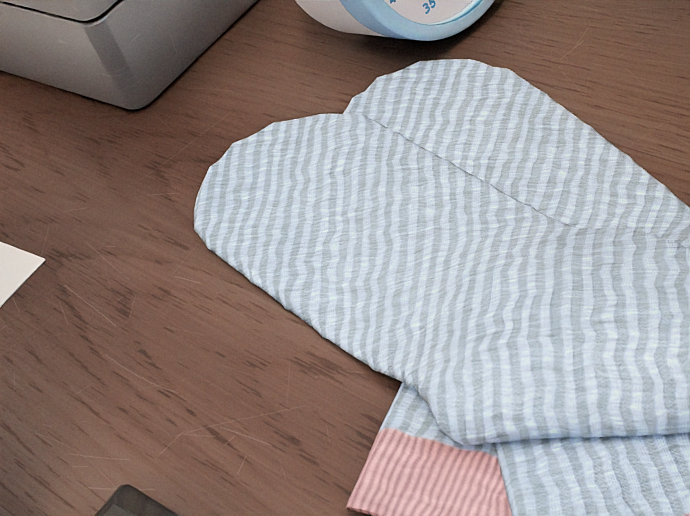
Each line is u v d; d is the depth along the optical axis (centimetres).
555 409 32.6
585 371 32.6
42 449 39.8
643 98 44.2
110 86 51.1
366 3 45.5
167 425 39.1
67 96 54.5
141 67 50.7
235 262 43.3
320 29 52.9
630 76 45.3
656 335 32.7
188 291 43.3
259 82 51.3
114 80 50.4
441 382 34.0
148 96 51.7
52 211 48.8
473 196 41.6
